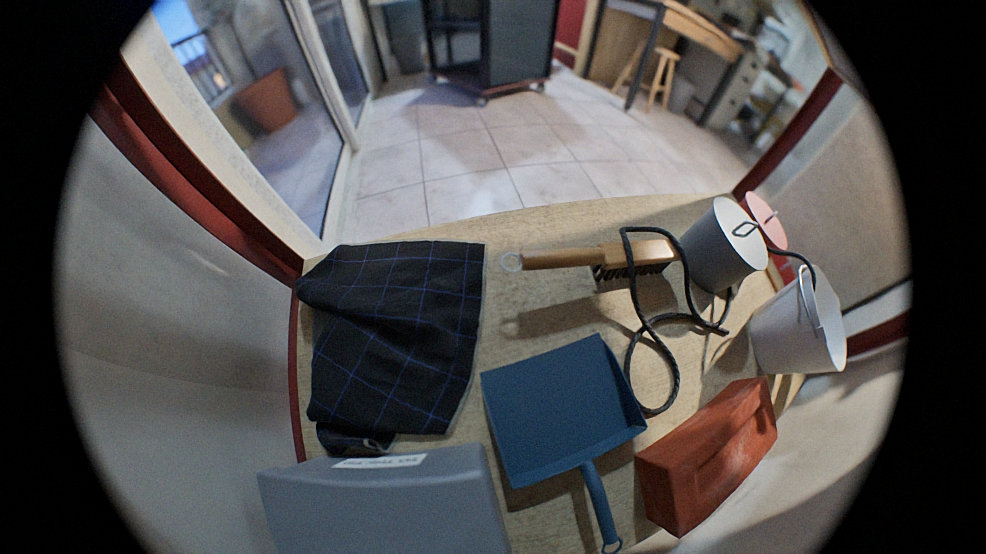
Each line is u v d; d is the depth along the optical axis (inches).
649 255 9.72
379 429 8.05
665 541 5.40
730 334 9.56
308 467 5.66
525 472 7.71
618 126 38.50
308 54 17.23
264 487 3.93
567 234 12.35
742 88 28.57
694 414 7.98
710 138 42.50
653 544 5.64
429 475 4.88
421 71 52.93
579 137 35.53
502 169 31.32
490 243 12.14
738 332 9.55
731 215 8.50
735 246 7.63
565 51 51.33
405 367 8.96
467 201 28.78
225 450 5.31
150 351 3.22
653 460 6.42
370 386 8.54
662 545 5.25
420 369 9.11
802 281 5.69
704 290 10.67
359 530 3.81
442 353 9.27
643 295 10.80
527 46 31.41
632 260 9.28
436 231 12.53
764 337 8.06
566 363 9.56
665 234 10.19
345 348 8.93
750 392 6.07
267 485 3.98
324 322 10.44
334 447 7.15
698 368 9.00
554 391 9.08
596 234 12.36
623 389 8.69
